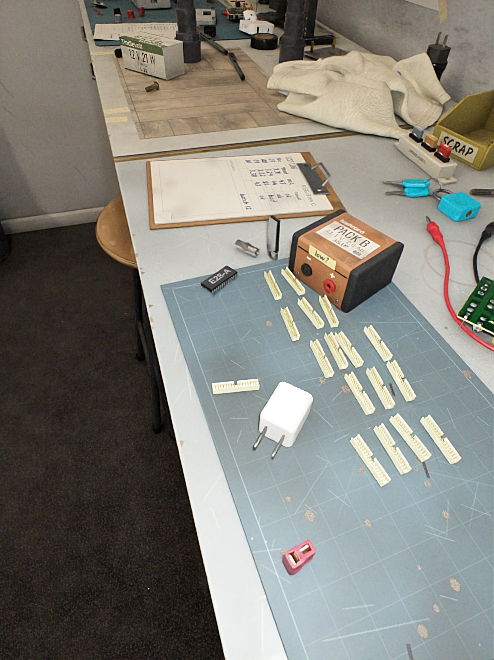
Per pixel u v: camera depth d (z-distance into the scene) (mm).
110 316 1561
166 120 637
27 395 1319
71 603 952
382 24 900
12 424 1249
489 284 372
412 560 235
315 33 1018
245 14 992
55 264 1754
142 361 1424
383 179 535
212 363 324
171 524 1073
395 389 313
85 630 919
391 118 642
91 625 925
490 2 653
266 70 816
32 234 1890
